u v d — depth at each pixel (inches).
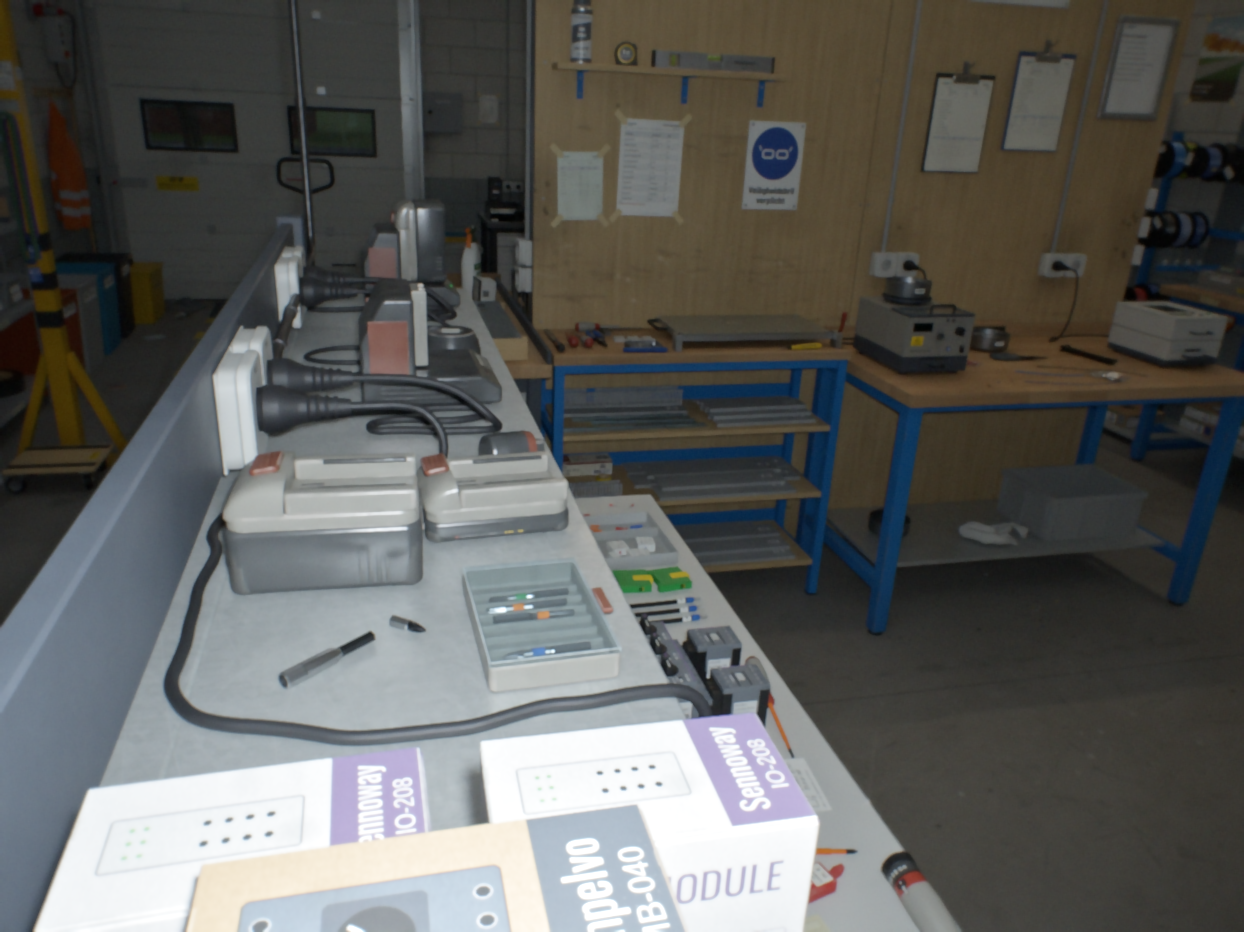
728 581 133.93
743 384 132.07
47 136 247.39
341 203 296.62
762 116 120.01
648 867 9.38
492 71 295.39
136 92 272.68
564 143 115.36
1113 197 136.51
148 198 283.23
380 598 23.20
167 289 293.59
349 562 23.13
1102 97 129.97
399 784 11.50
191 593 22.58
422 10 284.61
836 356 118.22
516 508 26.46
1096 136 132.33
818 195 125.63
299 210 294.44
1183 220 198.69
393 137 293.31
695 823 11.09
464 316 54.19
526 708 18.55
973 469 148.17
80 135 275.19
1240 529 159.80
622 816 10.03
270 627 21.73
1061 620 127.54
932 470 146.36
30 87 236.95
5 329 192.95
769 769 12.06
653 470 127.97
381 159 294.78
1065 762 99.03
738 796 11.56
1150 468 186.84
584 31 108.23
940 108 124.74
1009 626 125.38
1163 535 156.00
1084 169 133.75
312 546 22.76
